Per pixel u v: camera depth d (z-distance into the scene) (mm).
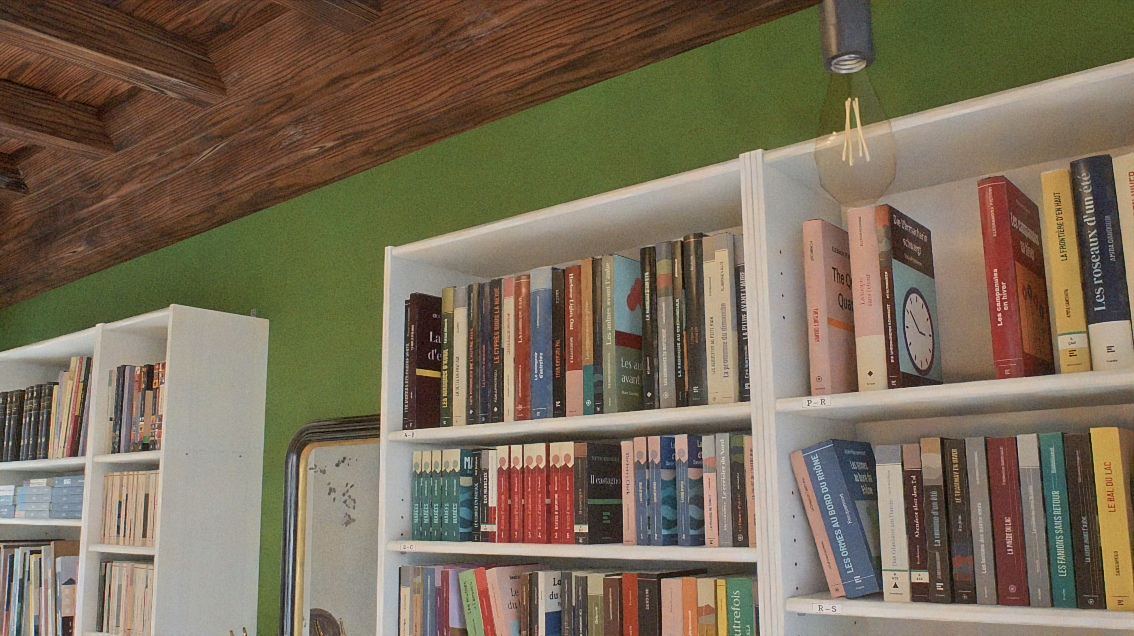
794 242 1438
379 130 2256
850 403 1259
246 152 2556
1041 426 1352
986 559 1153
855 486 1295
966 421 1419
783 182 1435
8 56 2555
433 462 1782
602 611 1498
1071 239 1139
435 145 2274
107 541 2498
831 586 1273
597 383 1556
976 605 1143
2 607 2876
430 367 1860
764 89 1728
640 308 1612
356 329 2366
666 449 1489
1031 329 1217
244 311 2693
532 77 1972
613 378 1536
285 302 2573
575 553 1511
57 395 2825
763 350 1346
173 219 2829
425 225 2257
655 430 1629
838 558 1265
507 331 1708
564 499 1570
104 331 2634
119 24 2315
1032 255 1270
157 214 2844
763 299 1358
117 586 2447
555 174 2020
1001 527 1148
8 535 3102
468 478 1746
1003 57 1465
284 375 2531
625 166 1905
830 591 1273
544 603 1565
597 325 1572
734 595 1356
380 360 2293
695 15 1739
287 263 2592
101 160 2976
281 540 2341
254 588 2470
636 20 1787
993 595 1142
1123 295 1102
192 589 2339
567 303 1623
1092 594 1073
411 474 1856
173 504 2330
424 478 1791
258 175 2530
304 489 2350
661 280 1505
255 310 2655
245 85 2483
